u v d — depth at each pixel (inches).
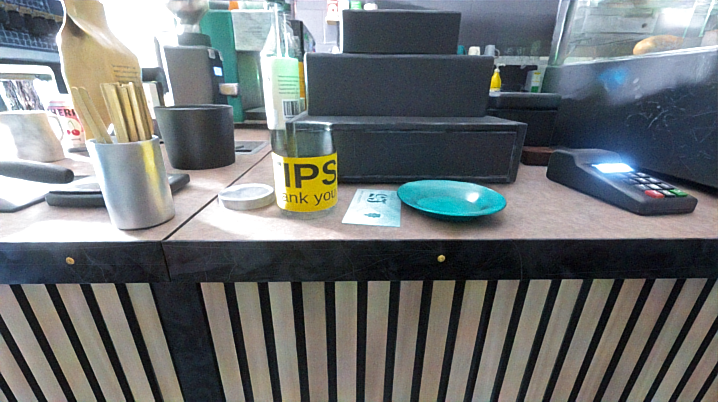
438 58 19.85
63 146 26.46
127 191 11.91
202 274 12.22
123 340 15.36
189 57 32.60
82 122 23.58
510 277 12.71
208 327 15.52
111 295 14.33
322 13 90.15
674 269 12.81
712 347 16.76
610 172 16.80
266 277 12.36
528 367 17.52
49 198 14.39
